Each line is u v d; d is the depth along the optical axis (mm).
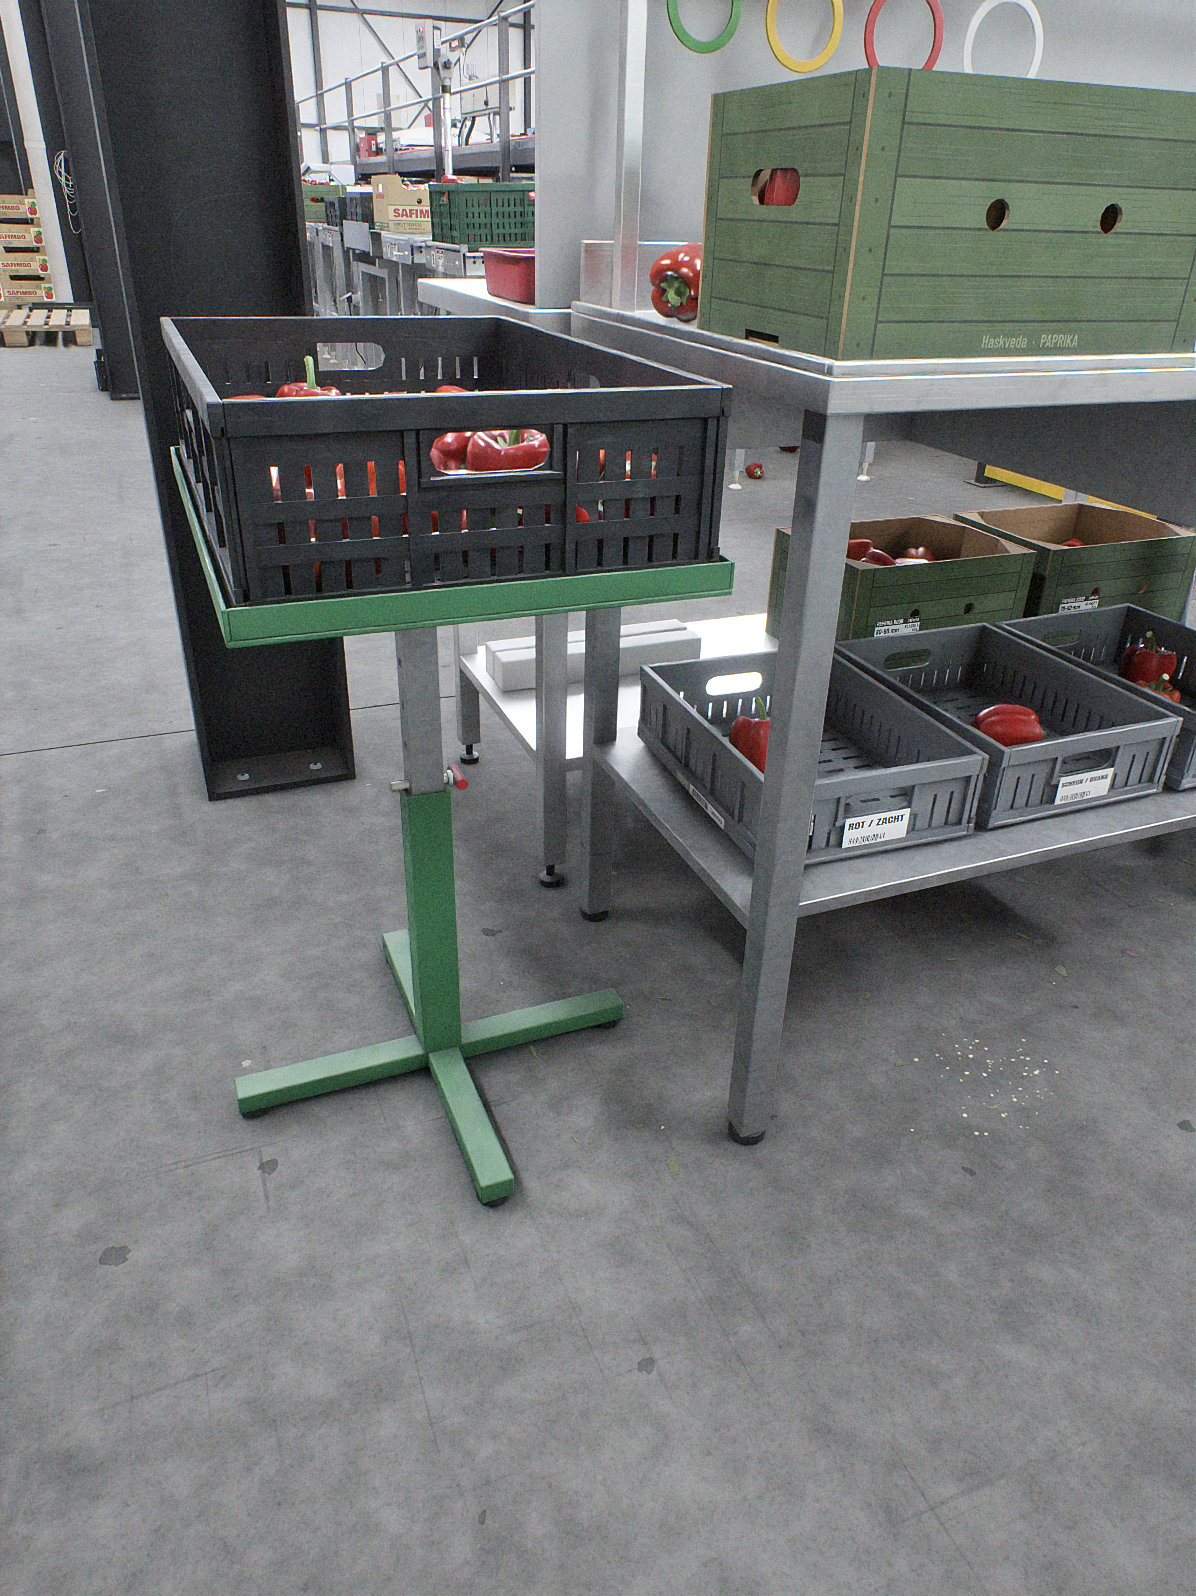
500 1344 1105
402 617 839
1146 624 1850
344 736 2132
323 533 805
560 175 1327
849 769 1527
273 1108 1382
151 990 1579
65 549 3497
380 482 804
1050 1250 1225
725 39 1235
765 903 1183
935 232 924
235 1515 955
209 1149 1319
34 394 6100
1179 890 1896
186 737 2315
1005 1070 1482
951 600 2060
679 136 1359
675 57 1317
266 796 2098
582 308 1336
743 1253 1210
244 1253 1191
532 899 1814
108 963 1631
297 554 802
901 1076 1466
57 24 5309
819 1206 1270
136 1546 931
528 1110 1391
